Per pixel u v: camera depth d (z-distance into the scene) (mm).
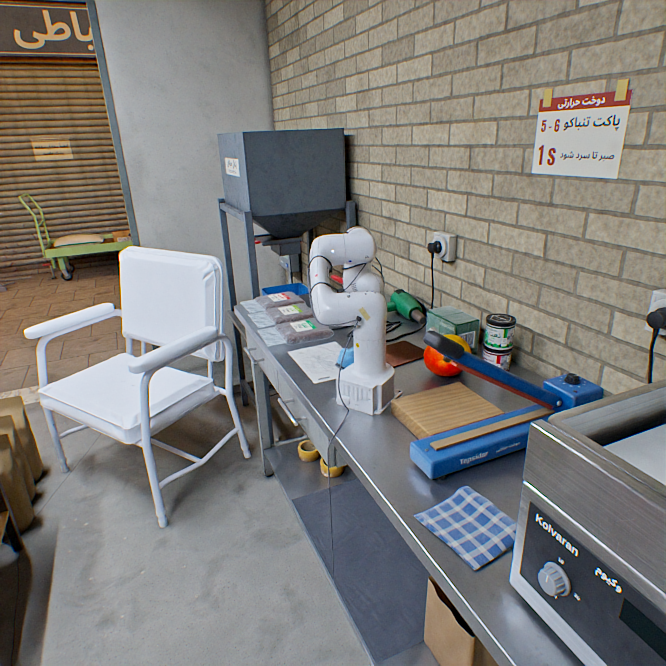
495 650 649
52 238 6091
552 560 615
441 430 1034
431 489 924
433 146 1585
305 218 2156
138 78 2669
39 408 2949
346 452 1050
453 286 1622
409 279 1874
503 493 906
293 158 2002
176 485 2239
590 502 543
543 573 605
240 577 1756
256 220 2052
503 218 1352
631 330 1058
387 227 1958
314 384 1332
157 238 2985
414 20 1557
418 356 1462
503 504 879
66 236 5690
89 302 4899
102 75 2598
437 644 1263
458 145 1471
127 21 2566
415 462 978
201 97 2822
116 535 1967
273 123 3028
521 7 1170
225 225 2484
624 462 529
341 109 2144
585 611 578
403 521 851
